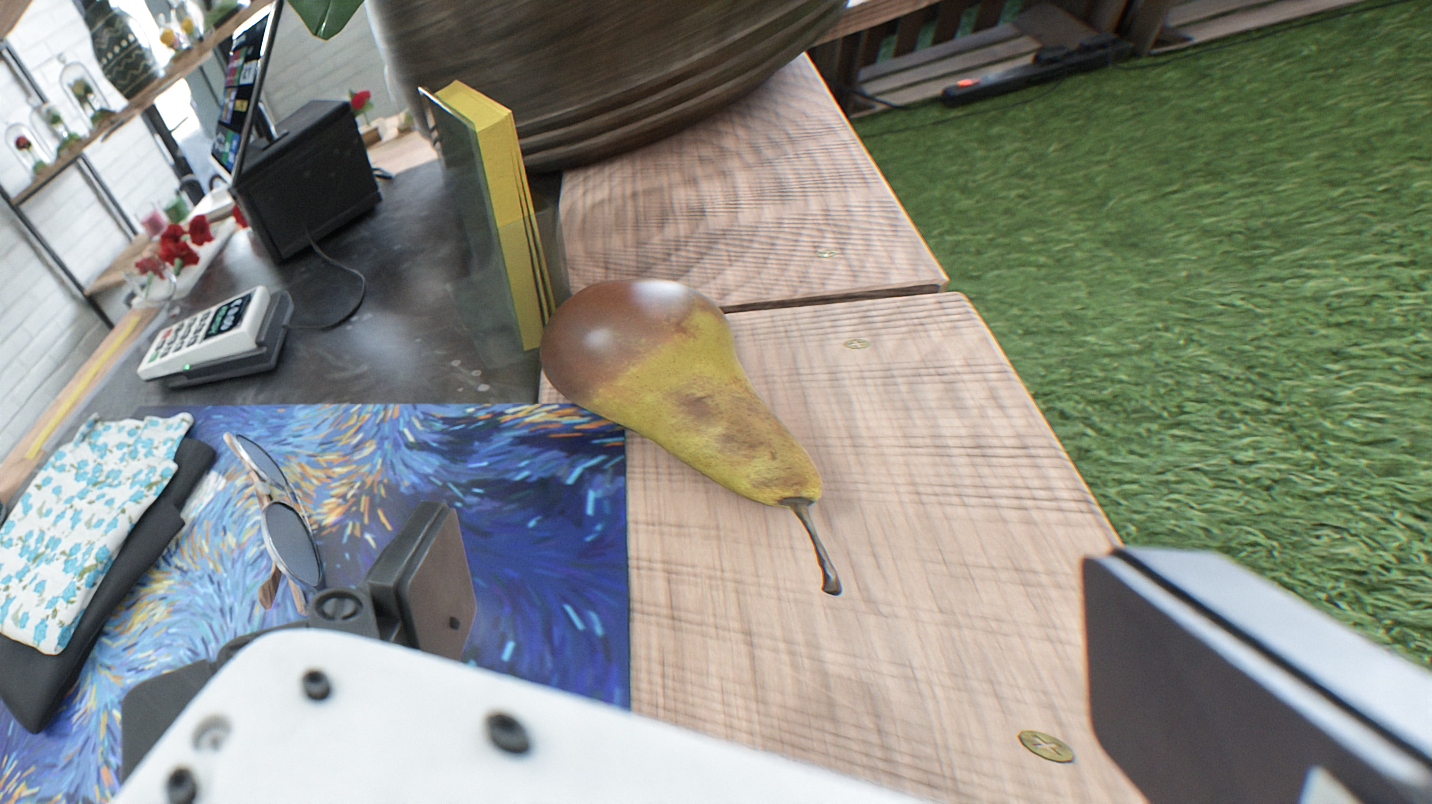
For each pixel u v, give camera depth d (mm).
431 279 402
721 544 181
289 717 52
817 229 247
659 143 363
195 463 380
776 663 153
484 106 235
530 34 319
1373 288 645
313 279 523
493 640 198
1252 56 904
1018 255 884
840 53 1303
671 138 360
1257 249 727
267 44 422
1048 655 128
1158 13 961
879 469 172
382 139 1000
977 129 1097
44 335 1524
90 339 1650
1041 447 154
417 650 88
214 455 386
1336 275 667
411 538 100
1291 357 647
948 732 129
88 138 1081
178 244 742
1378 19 833
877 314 206
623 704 165
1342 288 663
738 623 164
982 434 164
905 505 162
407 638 89
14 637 325
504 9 316
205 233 808
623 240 315
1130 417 686
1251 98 864
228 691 59
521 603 202
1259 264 717
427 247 441
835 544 165
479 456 261
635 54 306
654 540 193
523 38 323
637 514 203
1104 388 719
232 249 749
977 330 183
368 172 534
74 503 423
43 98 1509
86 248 1652
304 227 566
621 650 175
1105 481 660
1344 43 844
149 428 466
